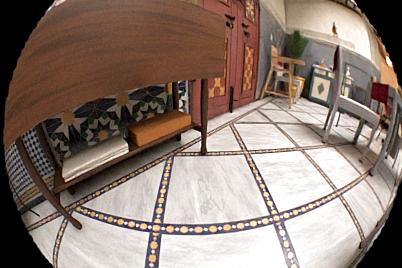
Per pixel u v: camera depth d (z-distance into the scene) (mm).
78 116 434
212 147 850
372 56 856
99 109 511
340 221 295
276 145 872
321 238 272
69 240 212
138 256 275
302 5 1657
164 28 299
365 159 610
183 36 356
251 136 983
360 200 326
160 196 515
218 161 731
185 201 502
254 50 1422
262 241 336
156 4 240
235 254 306
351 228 228
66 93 180
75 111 416
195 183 591
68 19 96
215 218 435
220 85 1171
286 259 252
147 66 318
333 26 1329
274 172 641
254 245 327
